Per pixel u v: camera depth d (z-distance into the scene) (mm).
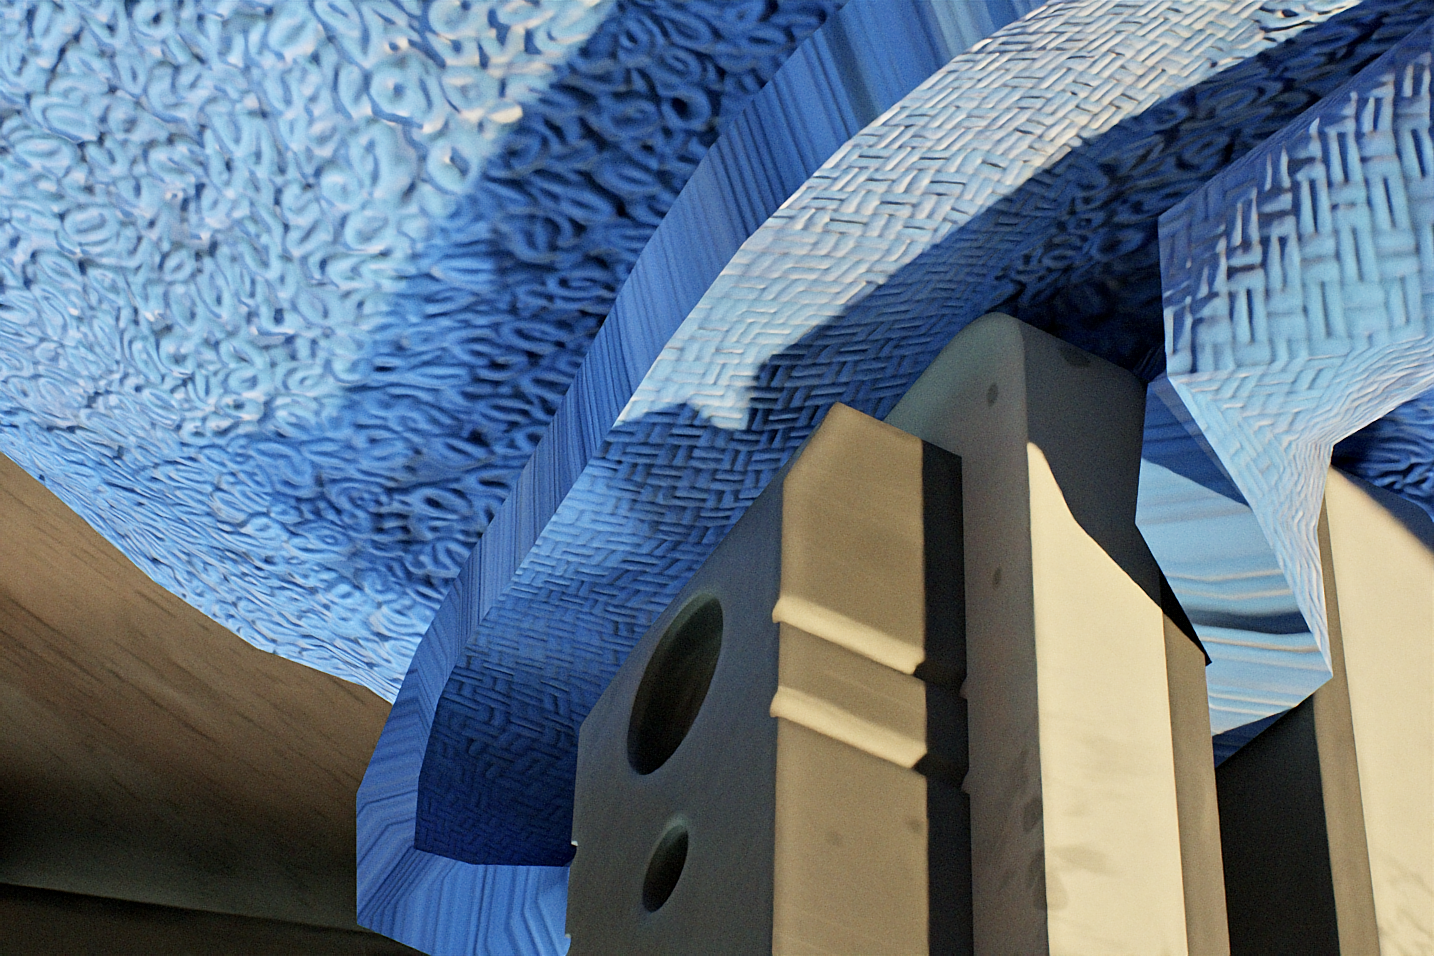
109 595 457
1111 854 118
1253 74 130
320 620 170
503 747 158
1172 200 136
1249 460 124
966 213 133
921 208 131
